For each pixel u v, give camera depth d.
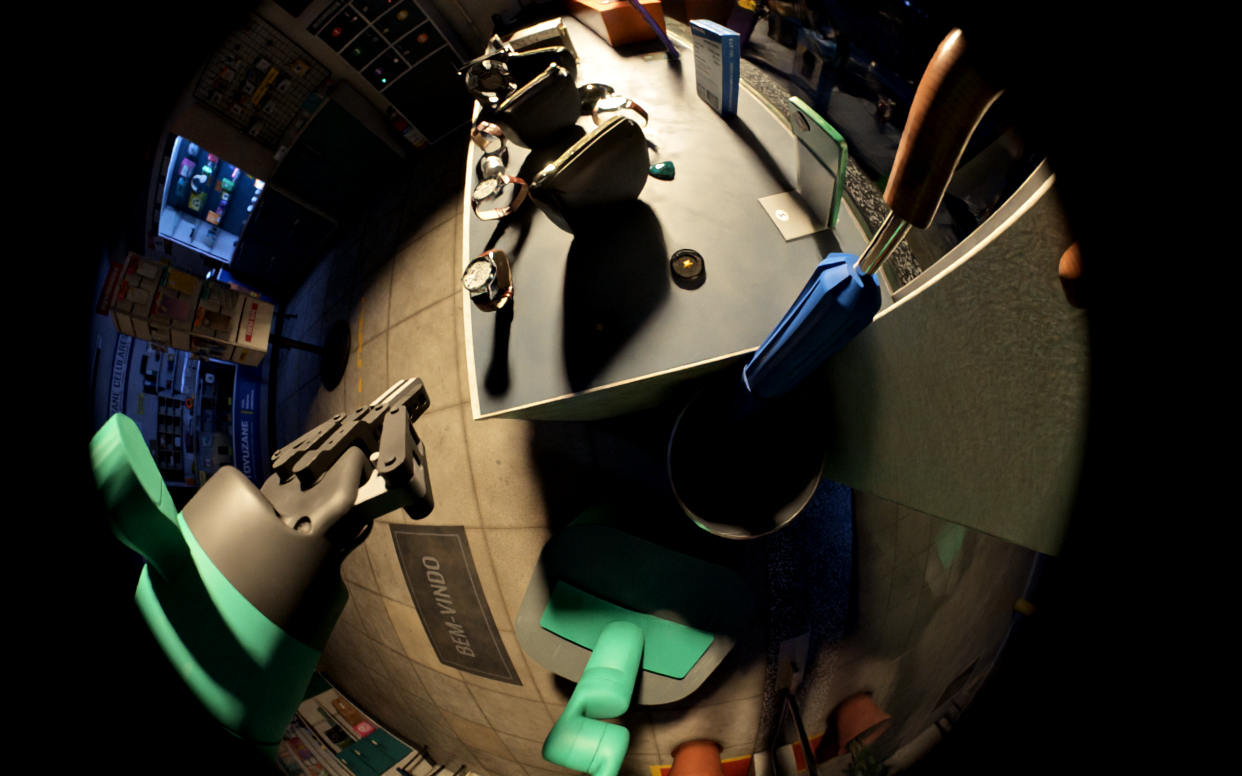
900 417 0.156
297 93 0.527
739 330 0.249
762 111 0.267
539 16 0.578
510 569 0.853
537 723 0.703
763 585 0.632
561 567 0.517
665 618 0.444
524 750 0.670
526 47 0.321
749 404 0.268
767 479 0.426
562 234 0.317
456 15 0.612
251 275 1.426
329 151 0.967
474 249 0.353
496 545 0.879
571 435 0.862
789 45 0.806
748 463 0.576
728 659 0.601
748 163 0.265
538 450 0.884
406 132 1.216
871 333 0.184
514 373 0.306
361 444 0.109
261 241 1.163
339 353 1.271
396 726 0.913
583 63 0.387
